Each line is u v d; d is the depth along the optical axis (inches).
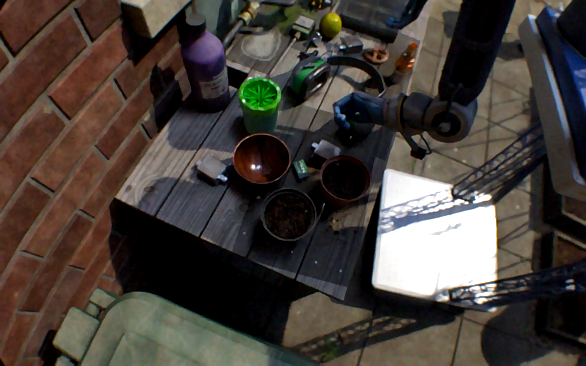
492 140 73.95
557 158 17.86
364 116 21.57
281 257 23.69
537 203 68.36
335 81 31.97
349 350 50.96
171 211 24.33
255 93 25.19
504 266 60.16
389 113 18.67
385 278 49.66
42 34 13.62
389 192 56.44
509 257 61.12
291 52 33.14
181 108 28.60
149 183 25.13
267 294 53.59
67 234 21.27
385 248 51.82
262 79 25.06
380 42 35.42
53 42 14.40
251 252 23.62
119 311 16.69
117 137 23.12
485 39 13.41
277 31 34.53
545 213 65.54
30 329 20.10
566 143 17.29
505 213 65.48
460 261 52.12
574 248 60.08
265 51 32.82
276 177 25.17
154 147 26.59
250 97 24.91
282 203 22.52
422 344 52.38
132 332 15.85
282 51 33.07
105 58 18.55
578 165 16.58
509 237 63.06
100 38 17.58
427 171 67.96
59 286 22.17
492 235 54.86
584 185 16.11
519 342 53.61
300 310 53.02
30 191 16.71
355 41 33.26
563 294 31.48
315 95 30.88
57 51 14.91
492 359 52.00
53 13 13.50
